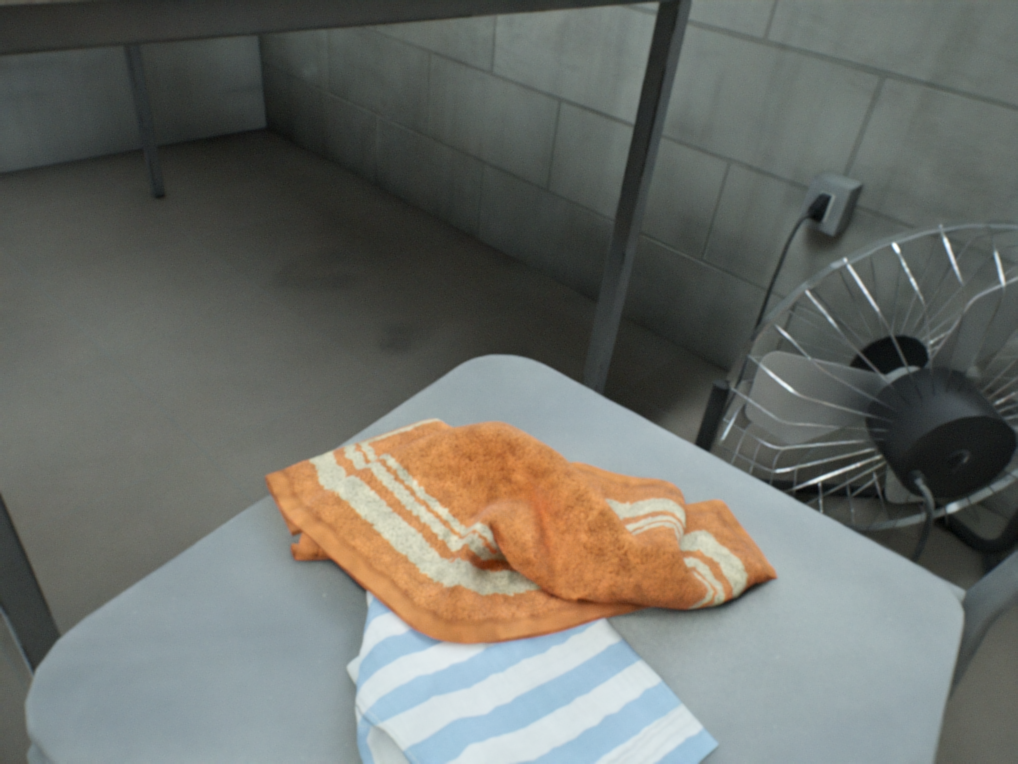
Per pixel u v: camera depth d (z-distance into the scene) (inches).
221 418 47.29
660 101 31.36
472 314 60.99
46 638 20.91
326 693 14.48
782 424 37.84
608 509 16.46
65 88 73.33
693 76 51.12
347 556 16.32
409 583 16.01
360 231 71.02
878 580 18.47
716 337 57.90
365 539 16.66
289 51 82.13
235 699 14.19
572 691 14.90
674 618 16.85
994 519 47.73
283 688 14.47
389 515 17.08
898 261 46.48
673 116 53.29
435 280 64.91
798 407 37.49
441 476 17.82
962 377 35.04
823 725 15.11
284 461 44.79
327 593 16.35
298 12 17.64
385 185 79.41
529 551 16.33
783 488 46.68
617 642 16.05
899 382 35.42
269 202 73.98
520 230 68.13
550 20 57.34
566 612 16.35
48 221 65.74
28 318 53.67
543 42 58.56
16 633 20.09
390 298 61.59
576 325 61.42
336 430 47.58
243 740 13.58
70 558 37.51
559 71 58.56
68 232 64.54
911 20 41.19
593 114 57.90
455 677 14.40
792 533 19.46
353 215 73.72
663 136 54.44
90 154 77.93
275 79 86.07
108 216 67.76
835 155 46.67
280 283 61.57
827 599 17.79
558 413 22.47
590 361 39.76
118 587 36.46
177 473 43.03
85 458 43.18
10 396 46.75
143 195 72.09
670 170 55.11
